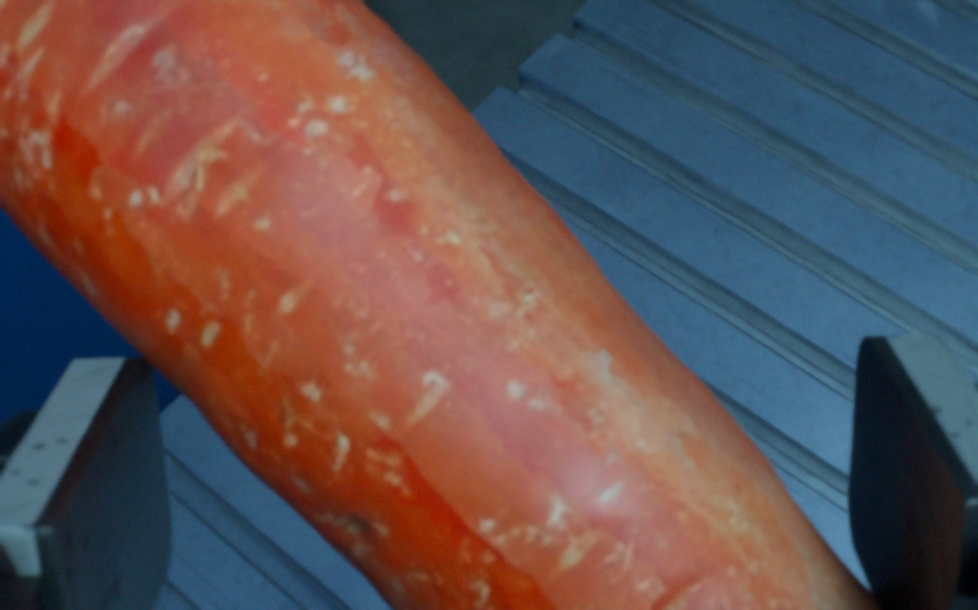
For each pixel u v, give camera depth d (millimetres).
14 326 690
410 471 128
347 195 129
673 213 559
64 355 733
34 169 135
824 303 529
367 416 128
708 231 552
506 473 126
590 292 135
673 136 577
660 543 125
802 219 549
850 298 528
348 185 129
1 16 135
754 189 559
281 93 131
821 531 485
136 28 132
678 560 125
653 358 135
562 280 134
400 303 127
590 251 555
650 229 556
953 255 545
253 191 129
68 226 136
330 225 128
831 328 523
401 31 1784
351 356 127
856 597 132
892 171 553
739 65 590
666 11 612
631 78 595
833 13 606
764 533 129
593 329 132
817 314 527
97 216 133
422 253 128
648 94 590
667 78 599
